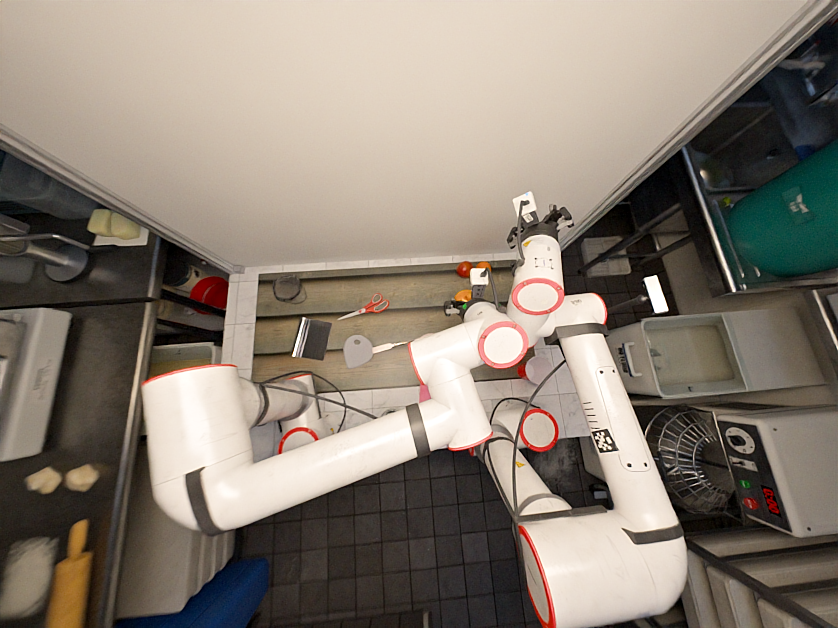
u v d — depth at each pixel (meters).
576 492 1.630
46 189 0.952
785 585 0.841
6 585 0.719
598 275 1.896
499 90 0.471
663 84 0.479
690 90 0.493
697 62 0.446
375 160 0.603
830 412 0.957
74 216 0.974
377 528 1.562
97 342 0.873
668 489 1.273
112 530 0.756
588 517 0.409
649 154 0.637
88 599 0.717
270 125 0.504
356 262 1.101
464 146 0.583
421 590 1.497
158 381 0.367
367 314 1.052
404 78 0.441
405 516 1.579
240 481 0.369
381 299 1.056
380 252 1.043
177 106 0.458
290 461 0.382
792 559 0.963
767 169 1.207
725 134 1.307
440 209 0.799
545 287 0.415
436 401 0.427
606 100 0.502
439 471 1.639
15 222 0.707
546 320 0.497
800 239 0.859
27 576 0.724
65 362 0.856
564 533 0.383
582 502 1.618
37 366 0.777
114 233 0.913
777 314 1.183
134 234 0.941
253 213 0.755
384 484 1.615
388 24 0.372
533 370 1.016
